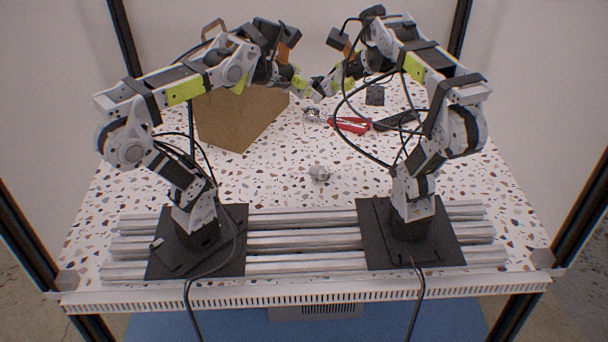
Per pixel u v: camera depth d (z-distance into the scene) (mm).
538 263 1017
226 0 1498
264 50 860
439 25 1591
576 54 966
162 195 1241
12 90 925
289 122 1495
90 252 1093
